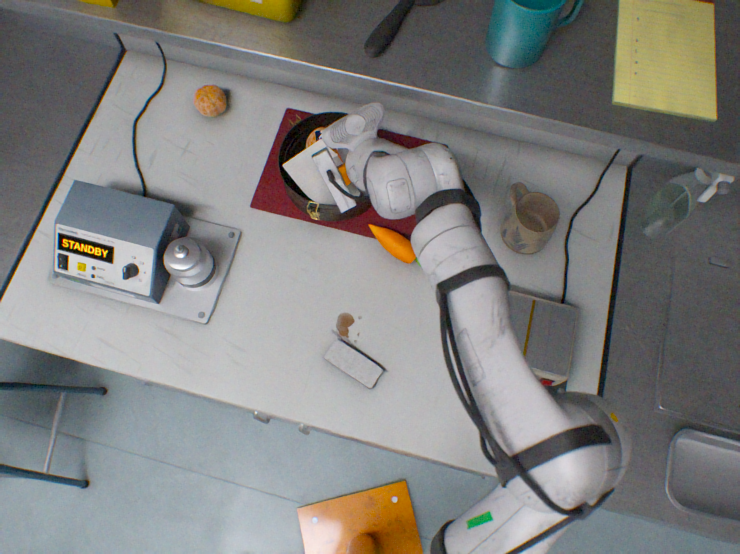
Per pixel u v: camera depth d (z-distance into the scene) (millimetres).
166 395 1911
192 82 1224
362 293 1074
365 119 731
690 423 1004
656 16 722
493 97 685
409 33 715
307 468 1842
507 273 1091
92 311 1054
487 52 707
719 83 698
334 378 1021
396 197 581
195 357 1029
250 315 1057
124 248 992
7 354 1947
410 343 1044
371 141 722
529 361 965
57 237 1005
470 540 531
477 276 515
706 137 672
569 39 716
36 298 1061
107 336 1039
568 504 426
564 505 427
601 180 1152
